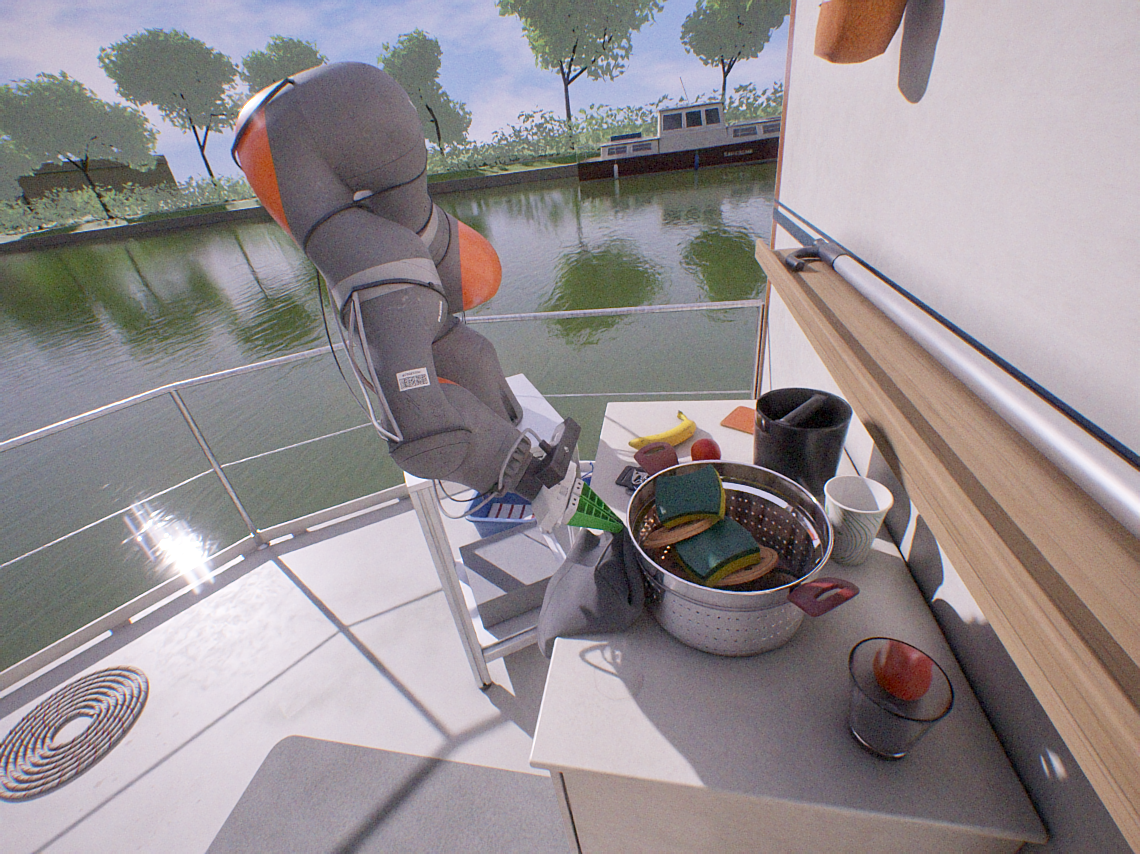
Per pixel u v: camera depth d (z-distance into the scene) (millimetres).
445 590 1155
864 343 559
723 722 527
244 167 582
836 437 726
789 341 1353
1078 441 324
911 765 470
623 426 1082
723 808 513
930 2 601
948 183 570
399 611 1649
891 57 711
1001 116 476
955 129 554
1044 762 426
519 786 1151
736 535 611
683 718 536
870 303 665
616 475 931
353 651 1534
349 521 2106
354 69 561
